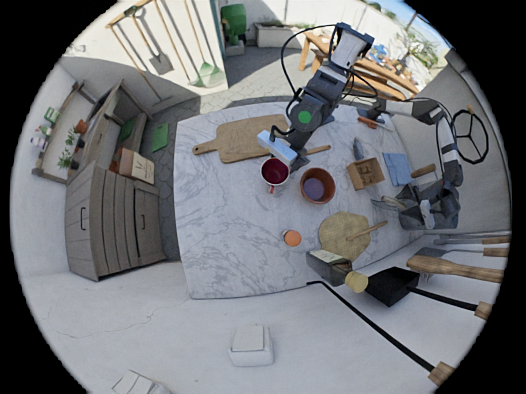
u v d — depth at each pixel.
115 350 0.091
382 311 0.189
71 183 0.499
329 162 0.494
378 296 0.203
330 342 0.171
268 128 0.492
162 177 1.381
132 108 1.194
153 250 1.130
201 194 0.480
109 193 0.692
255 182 0.484
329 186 0.449
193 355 0.166
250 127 0.493
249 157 0.480
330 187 0.445
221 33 1.092
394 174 0.484
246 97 1.502
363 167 0.471
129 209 0.913
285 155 0.267
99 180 0.587
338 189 0.482
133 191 0.998
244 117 0.516
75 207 0.474
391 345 0.094
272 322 0.282
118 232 0.752
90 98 0.513
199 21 0.442
